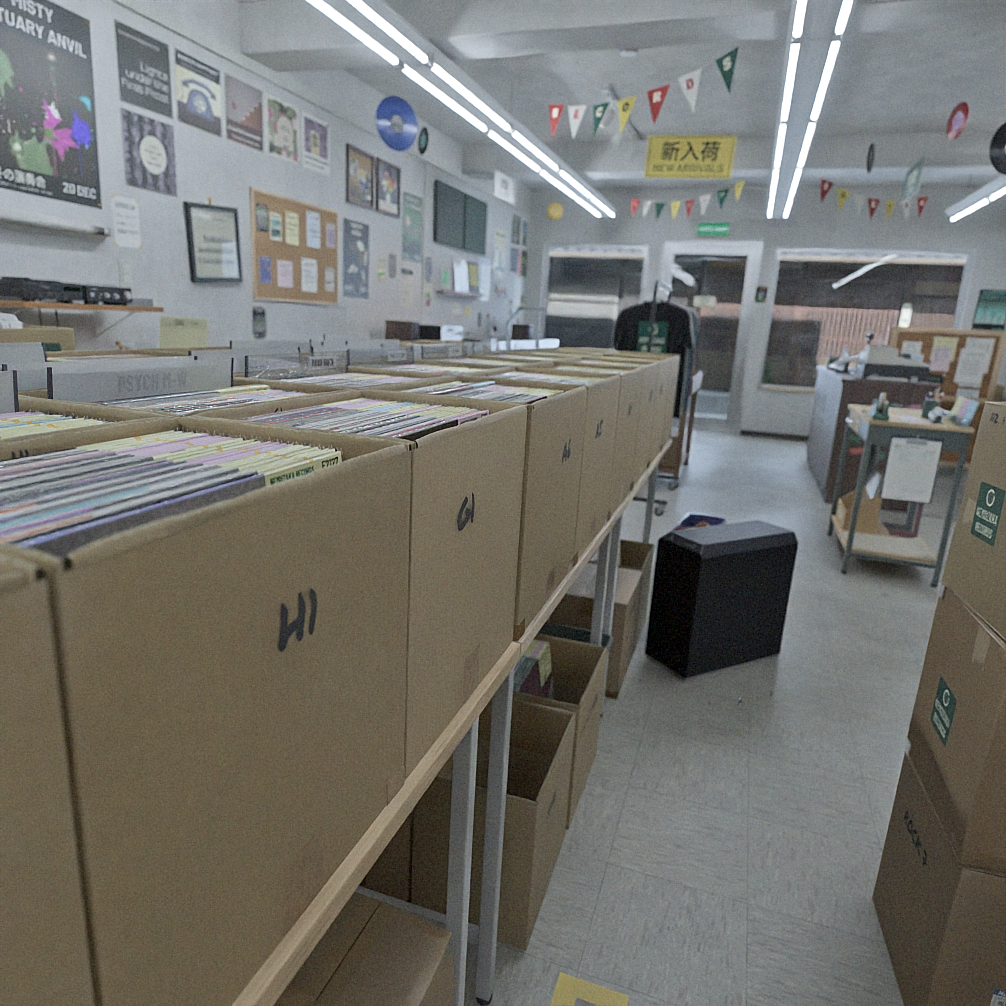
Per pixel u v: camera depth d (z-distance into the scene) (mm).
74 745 320
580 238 8575
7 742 287
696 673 2482
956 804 1199
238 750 434
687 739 2141
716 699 2381
